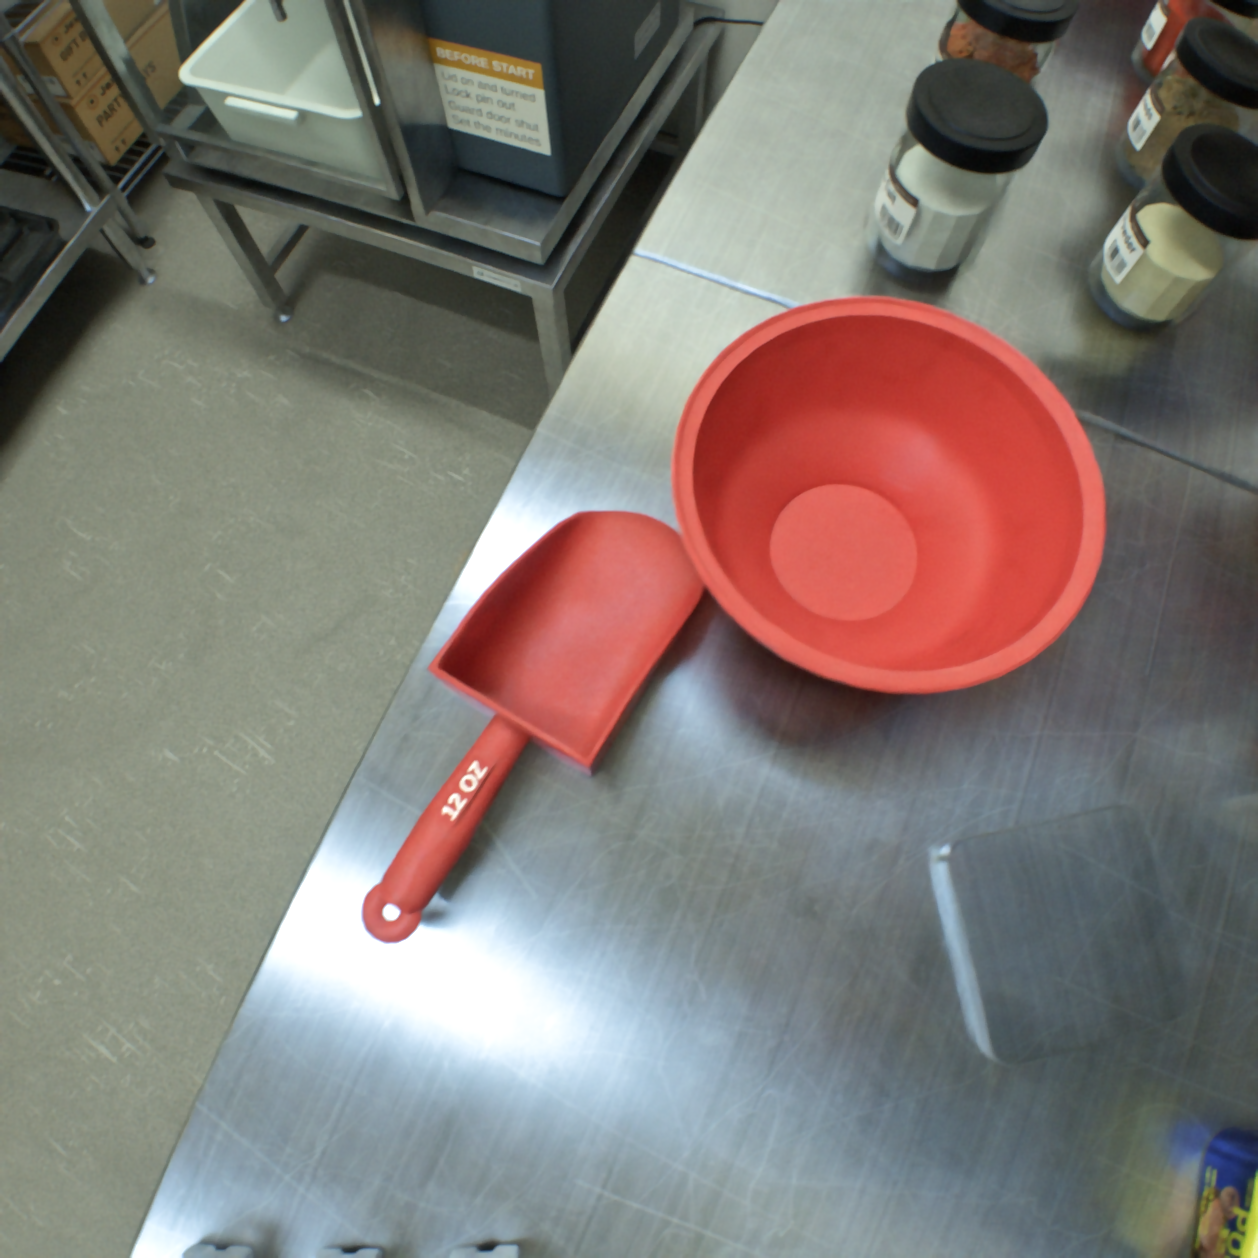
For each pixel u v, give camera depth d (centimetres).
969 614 36.8
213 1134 32.8
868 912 35.8
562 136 93.0
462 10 79.5
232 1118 33.0
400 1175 32.5
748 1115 33.3
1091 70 52.1
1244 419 43.5
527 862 36.4
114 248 143.7
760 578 38.7
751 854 36.5
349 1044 34.1
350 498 140.5
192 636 133.1
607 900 35.9
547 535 37.9
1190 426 43.3
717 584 31.4
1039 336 44.9
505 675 38.6
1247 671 39.1
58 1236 104.7
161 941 118.7
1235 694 38.8
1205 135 36.7
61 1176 107.7
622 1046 34.2
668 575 40.2
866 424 40.1
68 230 132.4
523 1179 32.5
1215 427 43.3
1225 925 35.5
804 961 35.2
